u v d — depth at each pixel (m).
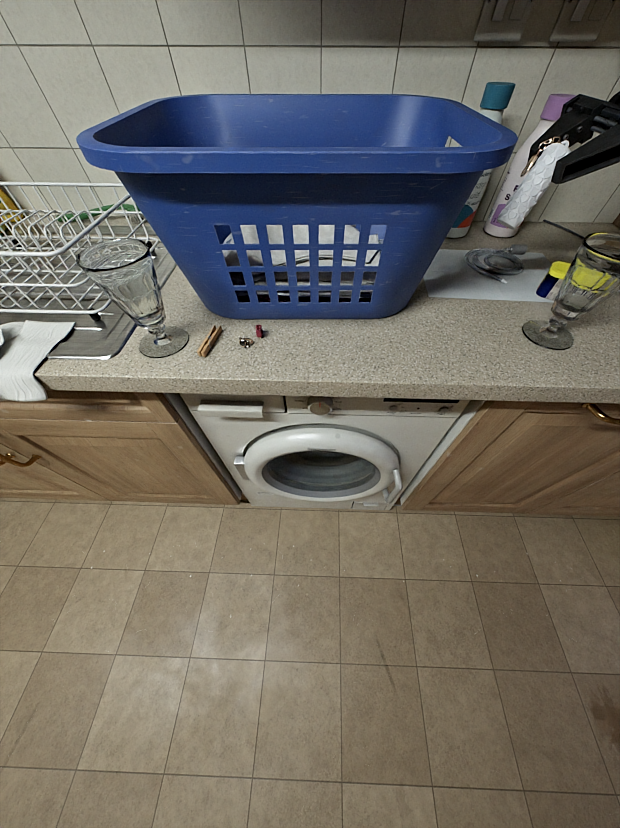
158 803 0.751
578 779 0.776
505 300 0.546
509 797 0.758
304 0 0.499
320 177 0.313
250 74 0.570
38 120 0.634
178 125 0.501
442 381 0.422
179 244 0.386
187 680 0.892
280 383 0.428
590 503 0.938
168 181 0.316
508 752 0.805
